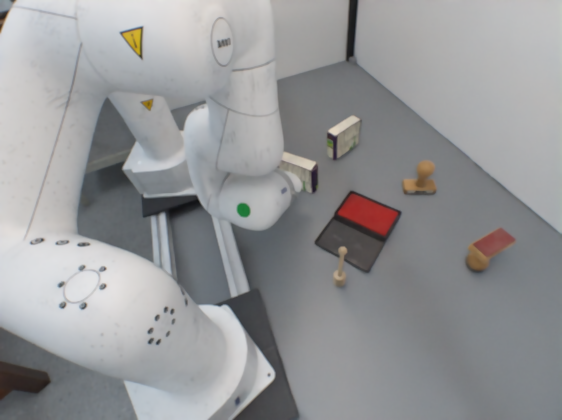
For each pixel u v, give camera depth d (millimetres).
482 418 366
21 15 202
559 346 405
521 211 546
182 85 196
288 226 581
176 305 216
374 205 573
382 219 551
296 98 869
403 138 708
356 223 554
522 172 538
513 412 366
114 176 1813
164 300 202
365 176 643
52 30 198
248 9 232
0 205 213
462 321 438
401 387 395
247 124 301
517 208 551
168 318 204
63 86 224
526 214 541
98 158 1518
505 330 424
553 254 488
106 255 205
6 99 209
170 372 239
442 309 452
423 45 663
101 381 1085
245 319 438
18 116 214
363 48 895
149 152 557
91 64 205
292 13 823
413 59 708
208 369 293
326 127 767
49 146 232
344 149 681
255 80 277
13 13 205
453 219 551
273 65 288
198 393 312
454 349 416
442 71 636
